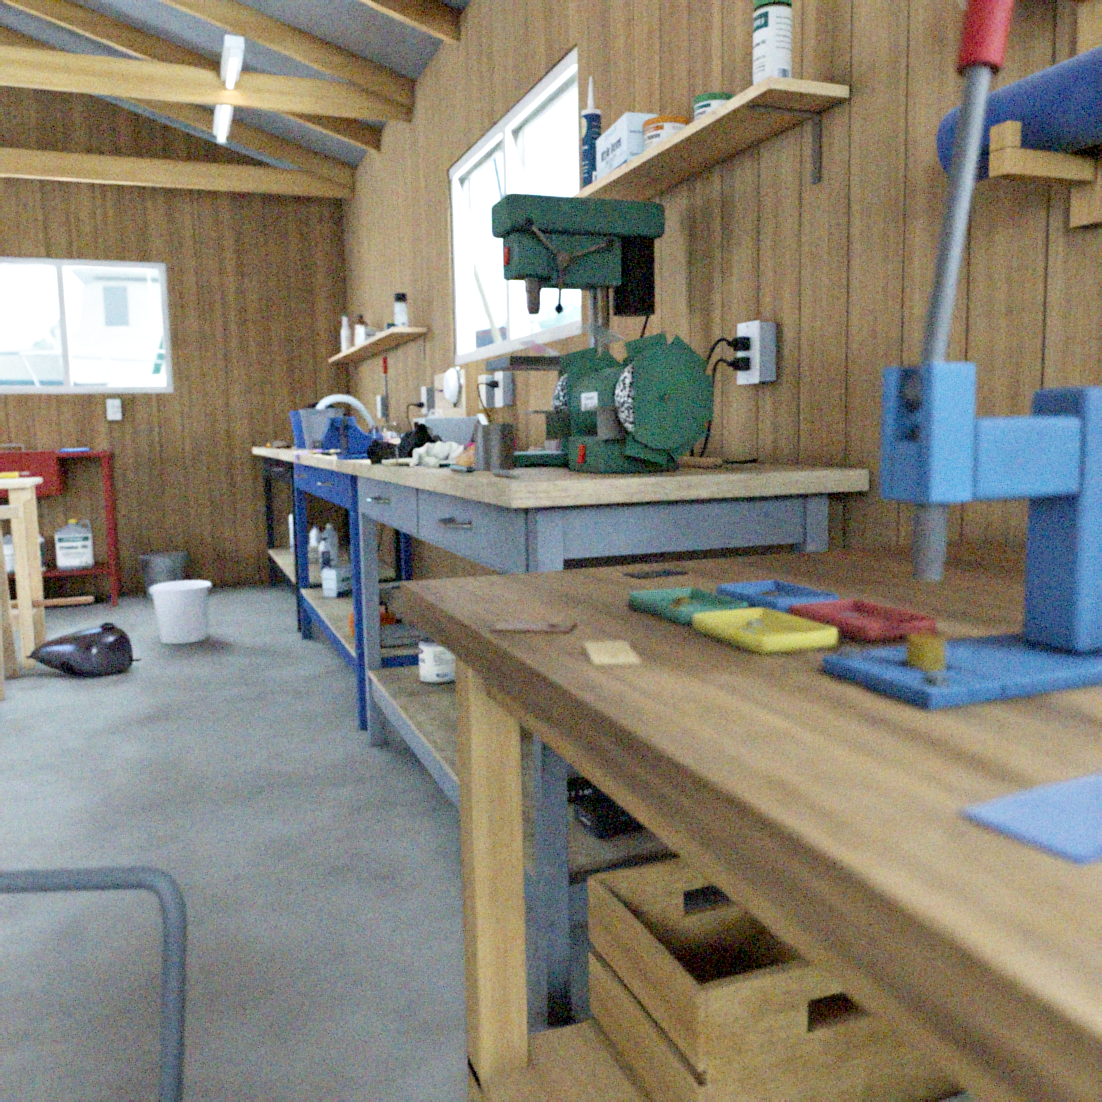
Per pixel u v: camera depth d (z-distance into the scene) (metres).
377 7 3.662
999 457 0.644
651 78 2.332
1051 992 0.305
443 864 2.222
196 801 2.635
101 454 5.598
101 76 4.061
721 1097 0.991
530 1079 1.148
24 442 5.880
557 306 2.023
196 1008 1.682
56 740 3.191
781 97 1.661
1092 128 1.120
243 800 2.635
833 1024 1.037
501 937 1.140
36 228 5.792
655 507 1.601
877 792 0.473
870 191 1.637
